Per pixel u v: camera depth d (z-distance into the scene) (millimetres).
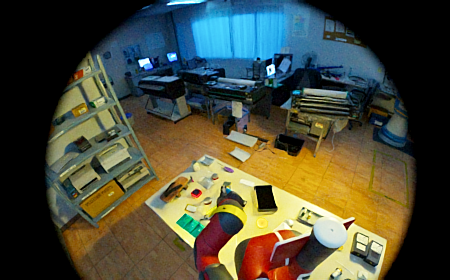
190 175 1435
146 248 1775
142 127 3935
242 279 510
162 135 3549
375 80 3234
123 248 1781
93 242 1838
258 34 4211
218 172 1434
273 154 2785
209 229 480
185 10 4980
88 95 1692
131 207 2207
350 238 926
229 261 908
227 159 2786
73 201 1675
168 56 6225
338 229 369
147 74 5665
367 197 2007
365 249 824
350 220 433
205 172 1447
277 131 3294
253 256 552
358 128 3200
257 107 3652
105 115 1952
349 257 848
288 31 3773
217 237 467
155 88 3416
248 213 1121
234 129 3469
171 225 1099
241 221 468
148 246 1792
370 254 798
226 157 2827
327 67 3597
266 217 1089
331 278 786
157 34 5790
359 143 2836
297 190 2203
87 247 1787
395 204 1868
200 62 5597
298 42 3812
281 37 3912
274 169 2525
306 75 3391
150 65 5833
